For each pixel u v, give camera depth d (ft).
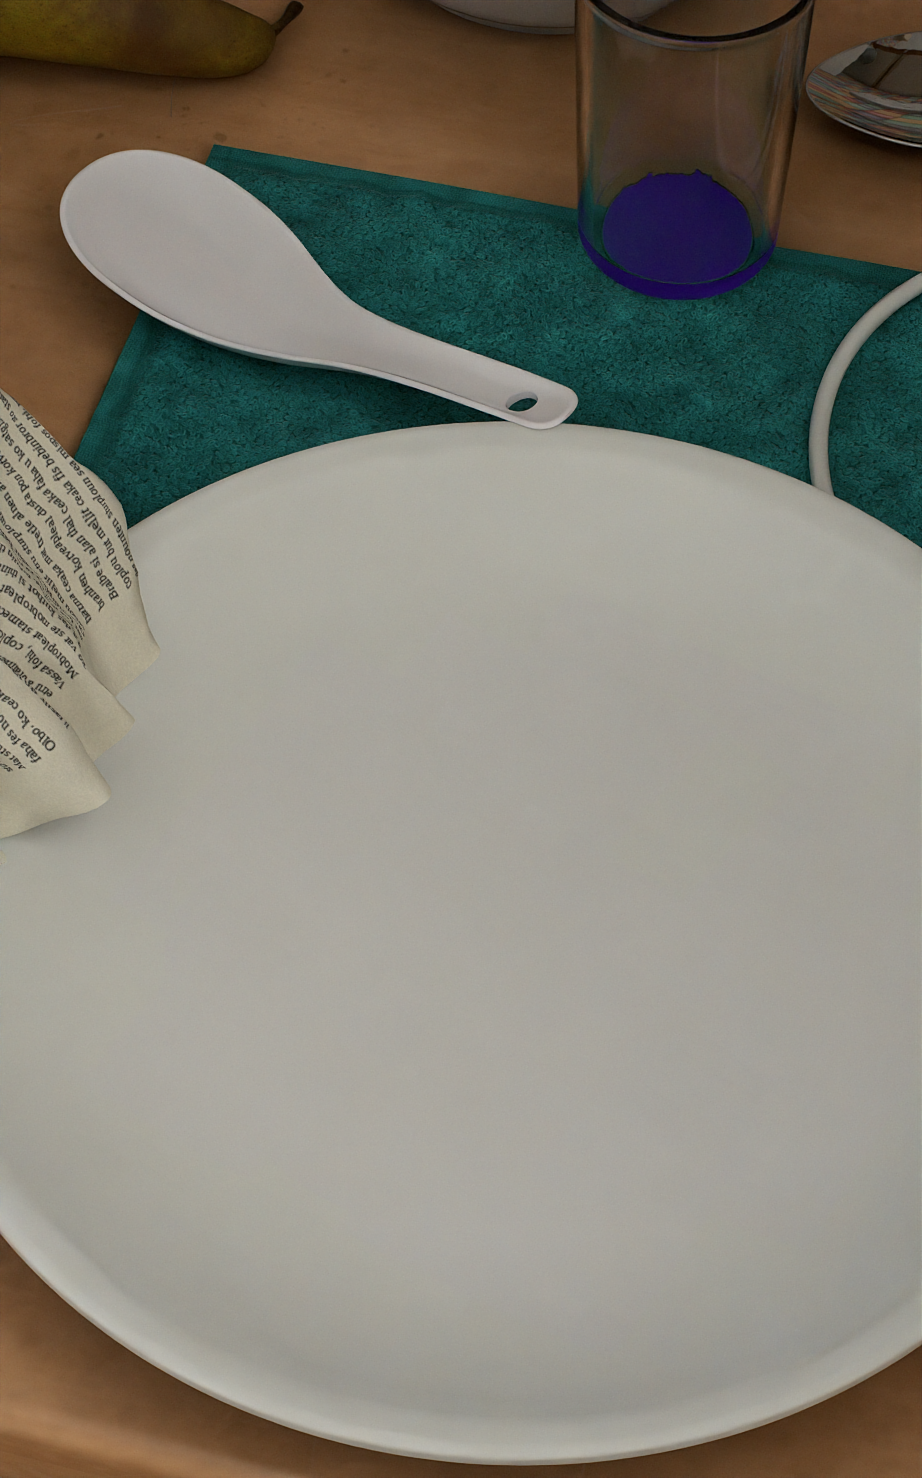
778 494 2.508
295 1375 2.082
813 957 2.338
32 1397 2.179
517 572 2.526
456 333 2.729
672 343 2.726
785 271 2.774
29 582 2.349
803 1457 2.157
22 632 2.331
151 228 2.733
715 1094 2.272
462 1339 2.146
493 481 2.535
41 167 2.865
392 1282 2.180
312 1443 2.161
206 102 2.914
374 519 2.525
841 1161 2.236
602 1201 2.222
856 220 2.832
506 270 2.773
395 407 2.680
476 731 2.454
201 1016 2.306
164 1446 2.161
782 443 2.660
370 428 2.667
